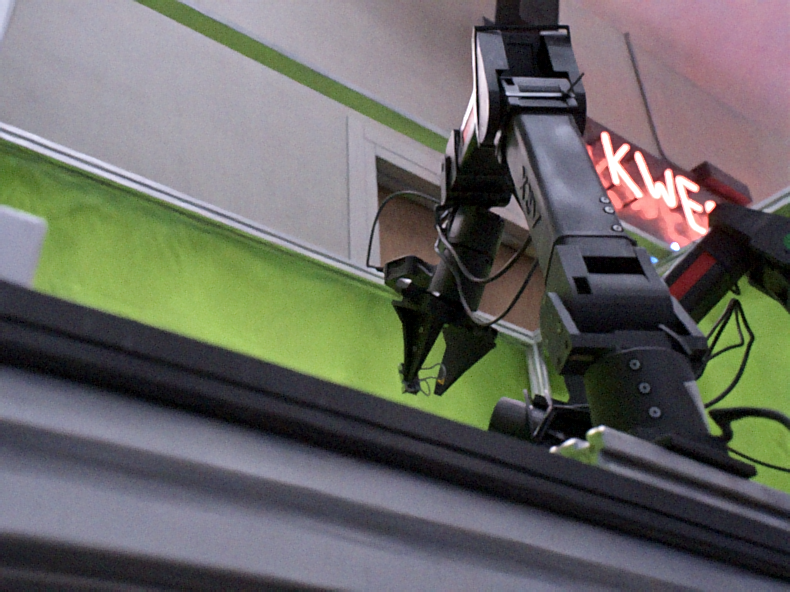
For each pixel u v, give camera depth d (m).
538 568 0.387
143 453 0.293
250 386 0.318
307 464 0.328
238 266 1.645
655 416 0.499
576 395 0.942
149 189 1.560
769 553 0.458
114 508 0.278
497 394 1.913
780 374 1.568
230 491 0.317
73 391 0.289
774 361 1.584
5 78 1.692
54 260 1.429
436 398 1.785
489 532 0.365
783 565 0.460
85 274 1.441
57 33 1.829
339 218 2.072
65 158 1.479
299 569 0.305
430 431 0.358
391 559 0.330
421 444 0.353
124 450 0.290
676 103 3.767
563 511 0.395
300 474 0.324
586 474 0.403
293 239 1.698
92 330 0.291
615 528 0.413
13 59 1.726
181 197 1.585
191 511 0.292
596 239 0.623
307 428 0.325
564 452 0.463
